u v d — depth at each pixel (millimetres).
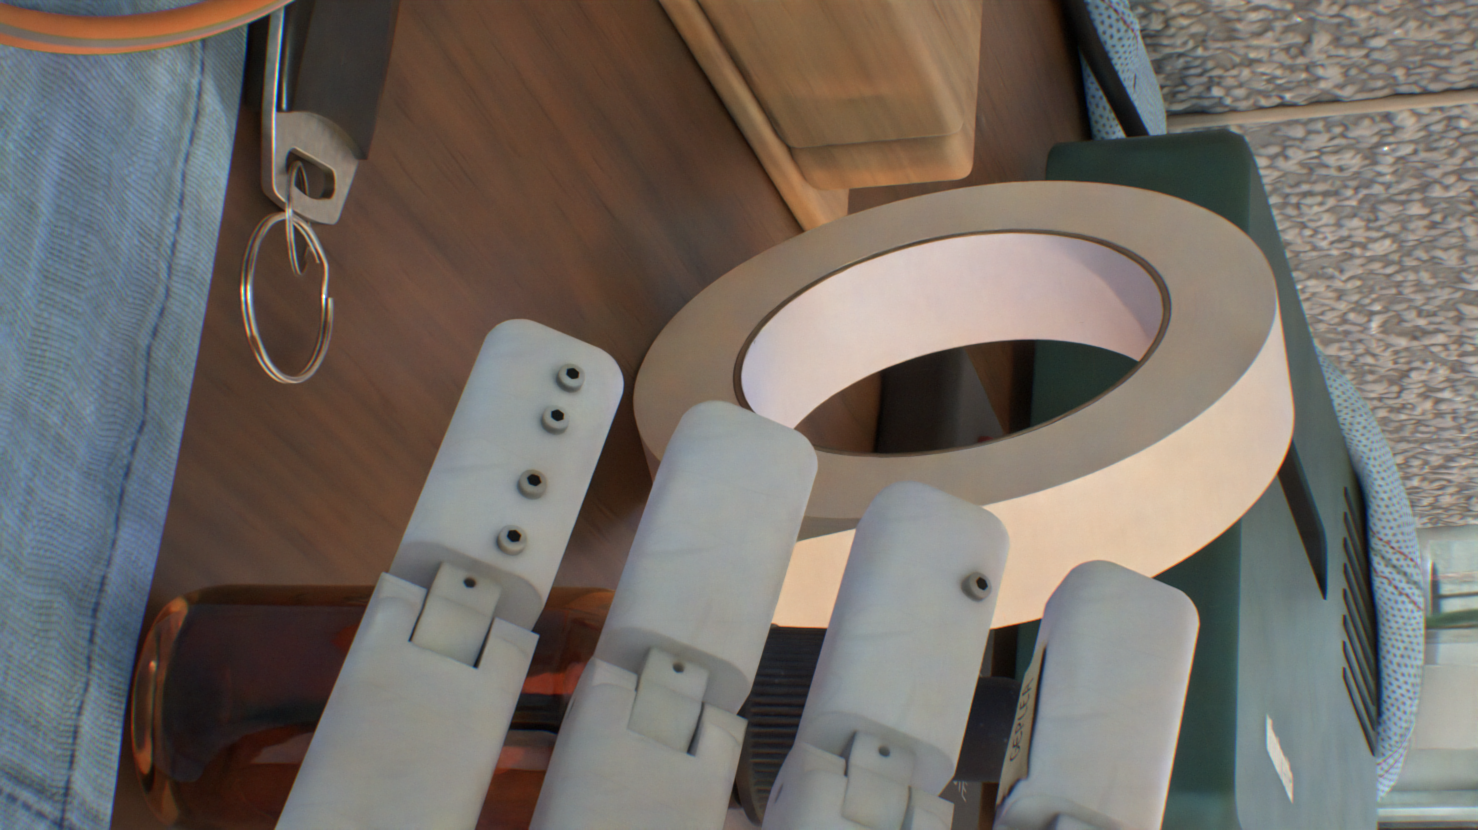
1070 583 287
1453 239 1107
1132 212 489
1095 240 484
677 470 278
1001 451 434
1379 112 1031
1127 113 802
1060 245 489
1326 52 997
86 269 320
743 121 531
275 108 356
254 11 340
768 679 307
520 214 438
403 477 395
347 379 381
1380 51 994
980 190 508
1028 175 753
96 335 321
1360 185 1078
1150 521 432
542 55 449
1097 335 494
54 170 315
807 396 496
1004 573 429
